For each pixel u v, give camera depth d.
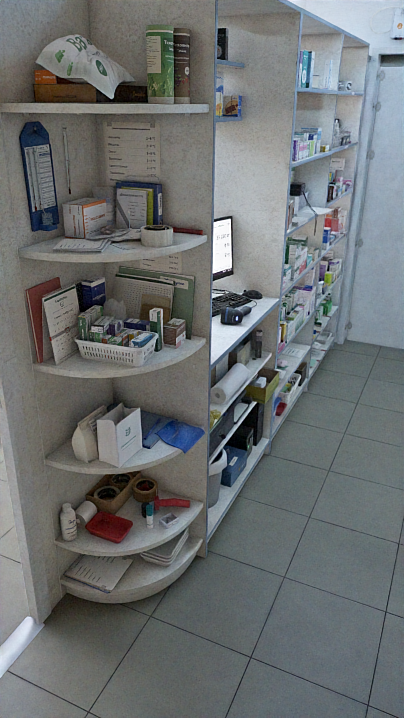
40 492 1.924
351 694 1.834
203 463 2.182
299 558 2.378
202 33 1.582
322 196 3.220
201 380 2.037
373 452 3.102
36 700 1.808
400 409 3.538
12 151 1.521
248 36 2.317
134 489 2.250
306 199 3.065
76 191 1.803
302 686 1.858
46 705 1.793
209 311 1.914
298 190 3.056
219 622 2.083
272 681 1.873
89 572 2.151
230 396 2.353
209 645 1.995
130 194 1.795
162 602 2.164
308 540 2.476
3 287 1.574
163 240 1.636
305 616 2.111
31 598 2.040
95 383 2.116
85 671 1.901
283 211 2.530
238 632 2.045
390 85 3.741
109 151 1.844
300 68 2.396
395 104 3.770
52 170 1.666
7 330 1.620
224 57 2.251
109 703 1.801
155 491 2.251
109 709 1.783
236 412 2.590
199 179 1.750
